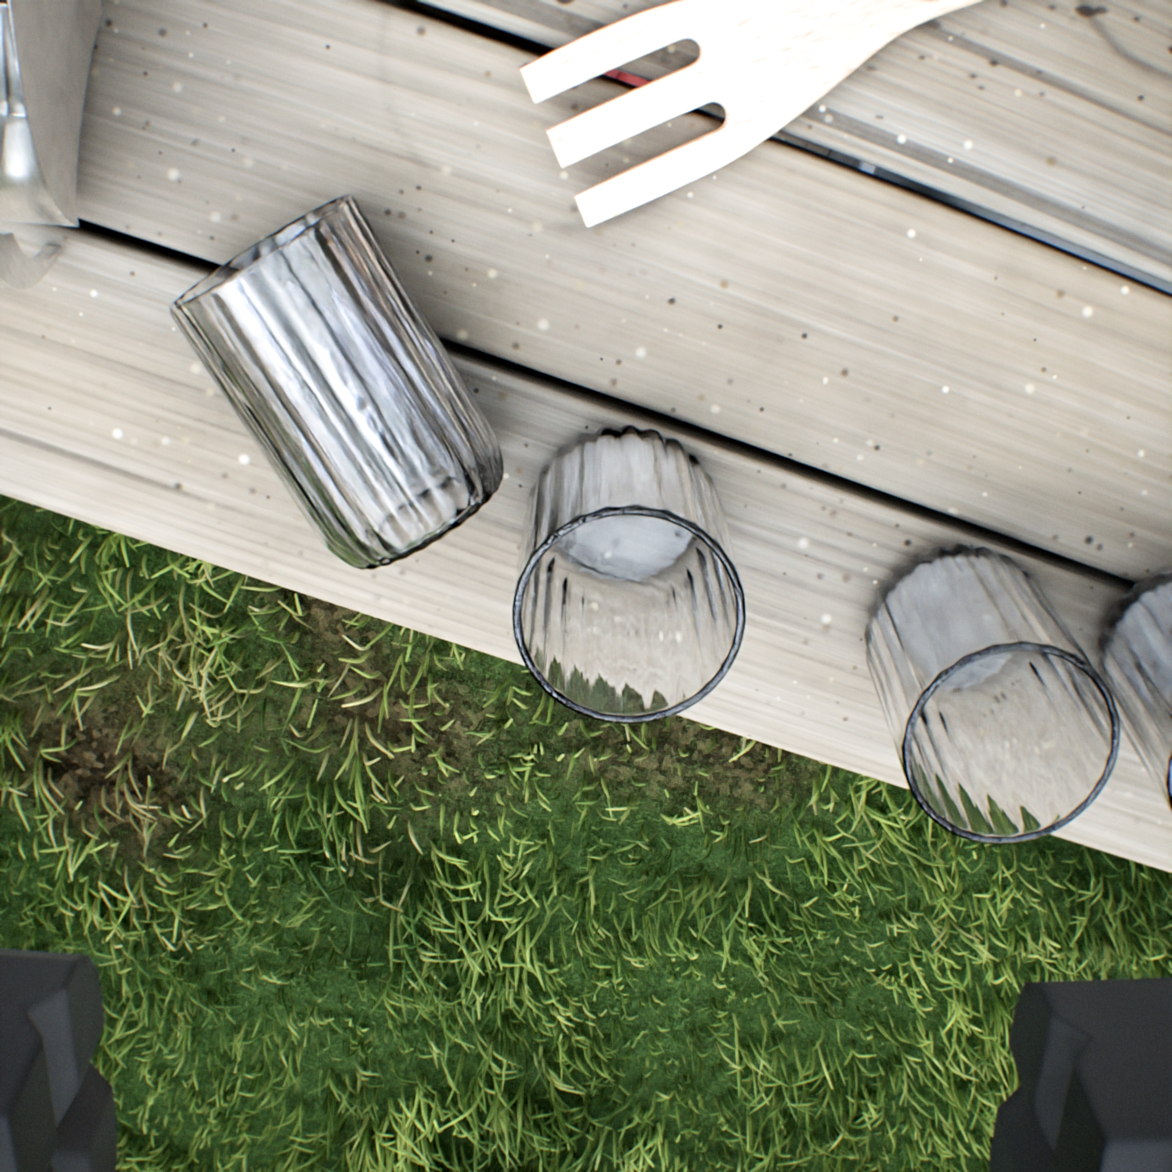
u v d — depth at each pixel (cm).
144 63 54.2
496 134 55.2
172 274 56.7
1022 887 158.6
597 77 54.8
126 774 152.3
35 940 159.9
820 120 55.2
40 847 156.3
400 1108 166.9
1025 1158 9.5
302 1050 163.4
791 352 57.8
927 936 160.4
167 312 57.2
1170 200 56.1
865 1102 167.1
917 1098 167.1
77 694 149.0
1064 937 160.7
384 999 160.7
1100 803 64.1
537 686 150.9
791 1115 167.6
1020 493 59.6
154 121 54.9
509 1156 163.6
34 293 56.9
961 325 57.5
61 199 51.9
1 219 53.5
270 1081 163.4
